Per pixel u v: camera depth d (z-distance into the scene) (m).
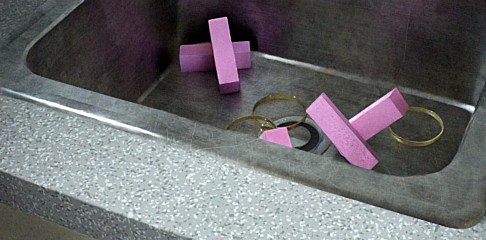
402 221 0.669
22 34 0.915
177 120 0.782
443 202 0.680
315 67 1.148
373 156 0.951
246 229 0.672
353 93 1.102
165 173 0.729
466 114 1.056
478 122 0.758
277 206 0.690
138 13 1.080
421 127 1.040
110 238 0.716
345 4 1.084
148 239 0.692
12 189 0.748
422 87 1.089
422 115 1.059
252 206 0.692
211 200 0.700
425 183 0.699
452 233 0.656
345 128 0.953
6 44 0.900
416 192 0.691
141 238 0.696
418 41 1.061
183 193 0.708
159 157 0.746
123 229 0.701
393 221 0.670
